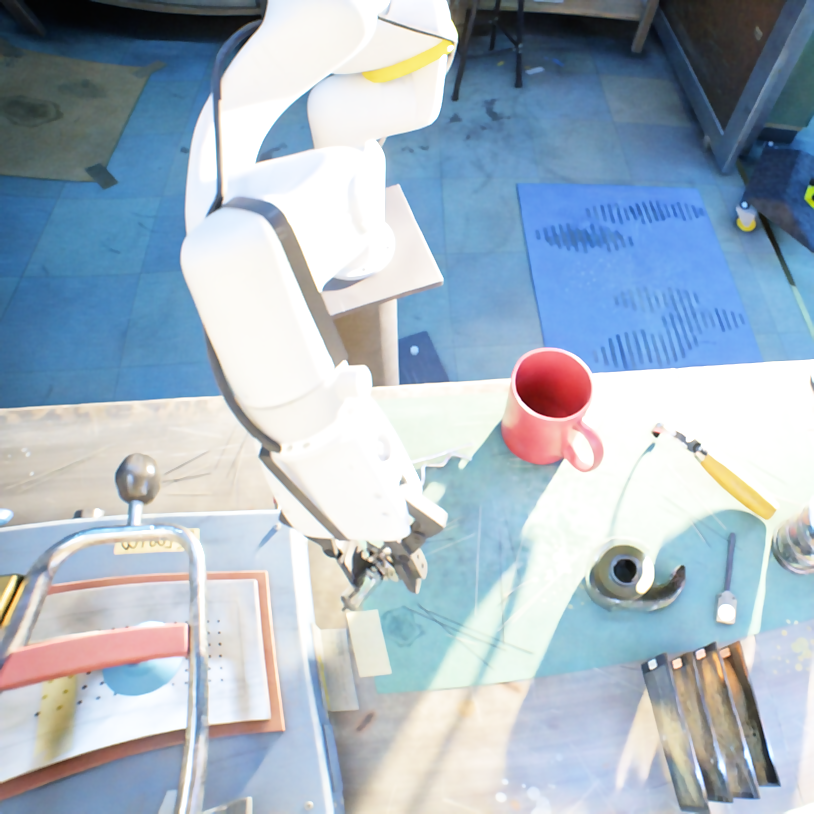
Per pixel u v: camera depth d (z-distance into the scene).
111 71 1.798
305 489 0.403
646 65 2.592
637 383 0.807
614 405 0.782
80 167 1.567
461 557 0.637
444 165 1.979
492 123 2.142
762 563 0.728
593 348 1.774
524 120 2.193
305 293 0.334
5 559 0.429
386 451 0.423
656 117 2.405
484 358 1.667
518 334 1.734
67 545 0.396
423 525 0.450
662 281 1.968
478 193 1.955
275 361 0.331
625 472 0.741
